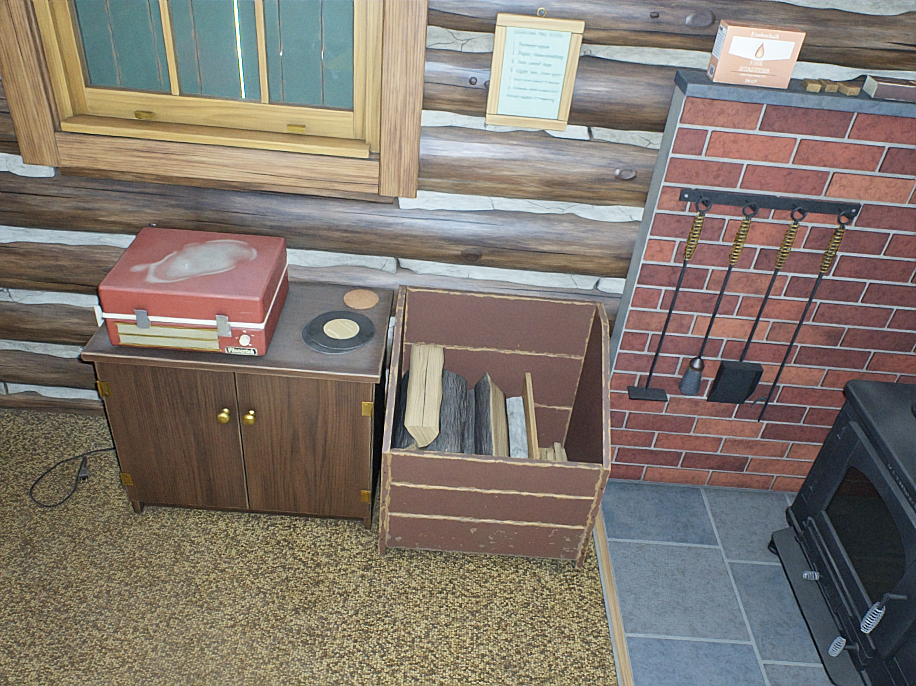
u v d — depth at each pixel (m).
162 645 1.799
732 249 1.840
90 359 1.750
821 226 1.857
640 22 1.692
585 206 2.006
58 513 2.092
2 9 1.663
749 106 1.678
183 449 1.938
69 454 2.277
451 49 1.756
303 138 1.858
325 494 2.029
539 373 2.230
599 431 1.932
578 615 1.969
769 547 2.203
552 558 2.068
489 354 2.191
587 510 1.951
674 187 1.797
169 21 1.728
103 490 2.174
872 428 1.729
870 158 1.746
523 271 2.118
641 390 2.115
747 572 2.129
